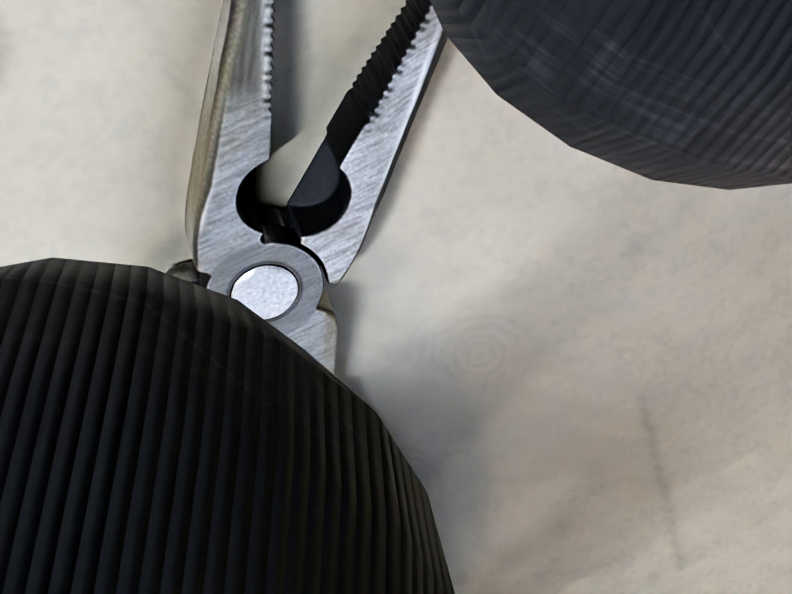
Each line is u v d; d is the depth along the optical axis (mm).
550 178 155
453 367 168
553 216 159
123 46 133
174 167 142
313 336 150
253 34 128
